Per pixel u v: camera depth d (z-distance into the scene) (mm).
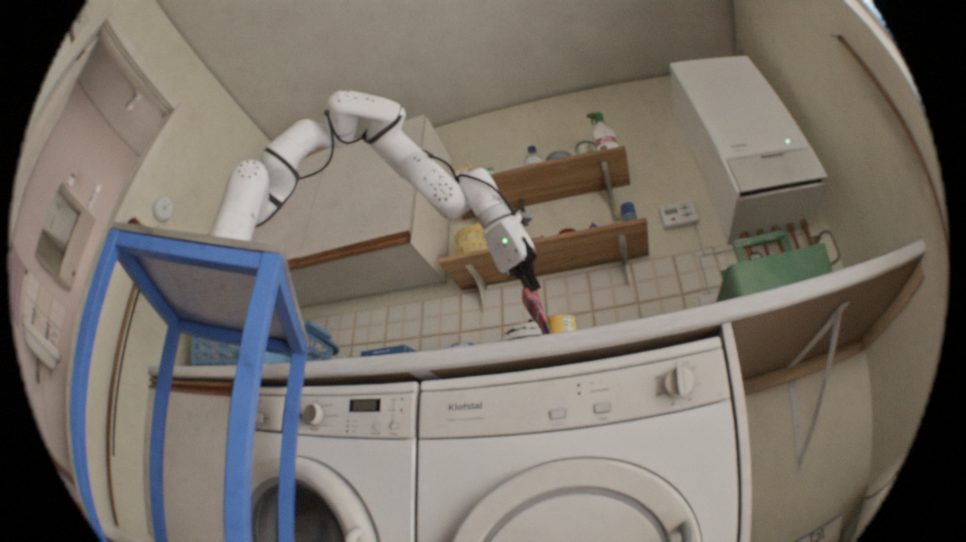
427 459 776
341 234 1576
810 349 927
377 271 1613
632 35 1693
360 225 1561
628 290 1409
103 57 1356
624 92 1903
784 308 659
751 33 1380
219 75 1784
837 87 836
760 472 930
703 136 1339
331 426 879
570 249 1418
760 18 1214
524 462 714
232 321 817
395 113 994
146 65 1278
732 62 1383
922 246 482
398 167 1032
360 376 924
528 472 671
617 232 1335
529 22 1682
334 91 1988
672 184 1558
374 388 896
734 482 548
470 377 839
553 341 791
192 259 550
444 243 1744
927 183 401
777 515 816
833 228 1152
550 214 1689
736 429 609
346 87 1973
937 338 339
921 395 388
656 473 619
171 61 1458
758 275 771
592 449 684
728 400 633
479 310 1575
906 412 490
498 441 751
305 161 1960
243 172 816
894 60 357
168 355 770
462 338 1540
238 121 1984
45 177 1215
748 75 1320
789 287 655
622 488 599
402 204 1536
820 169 1021
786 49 1113
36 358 916
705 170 1438
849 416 846
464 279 1585
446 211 982
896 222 661
